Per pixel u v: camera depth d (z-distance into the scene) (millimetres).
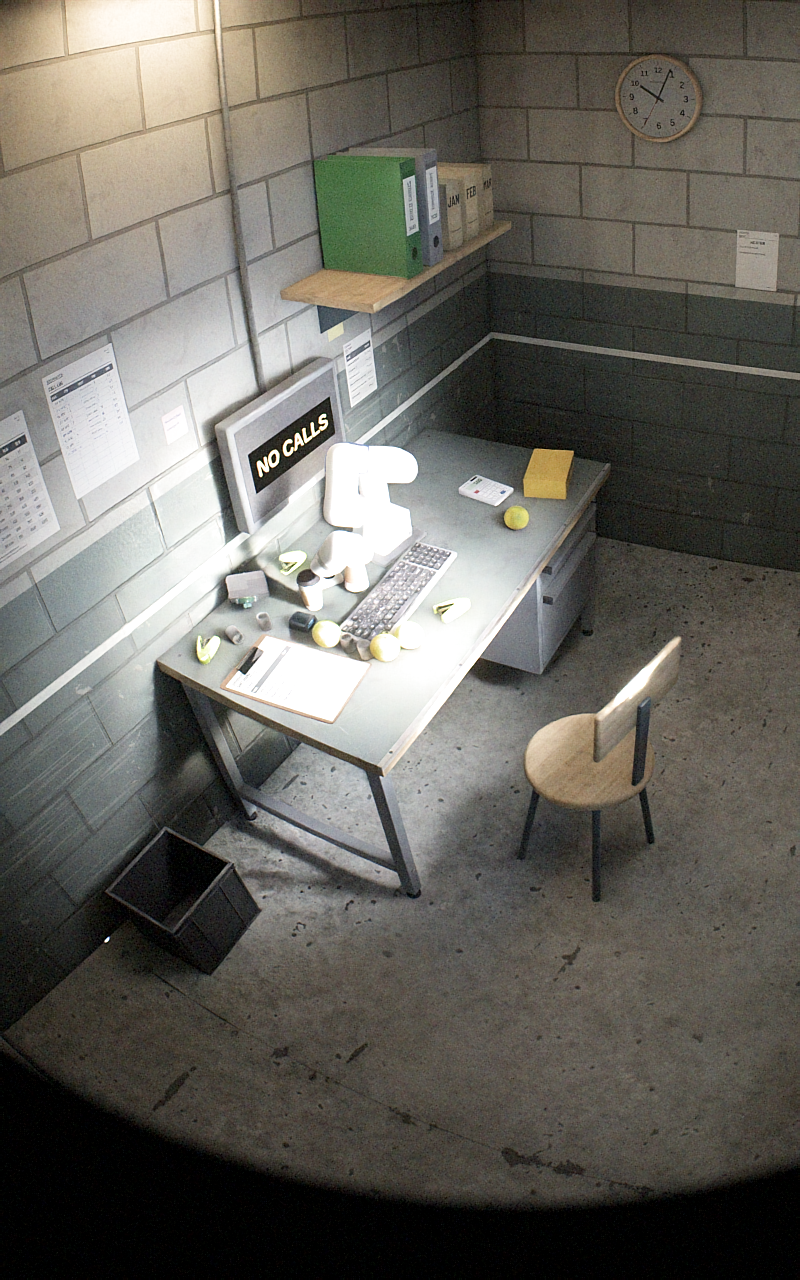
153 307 1862
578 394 3416
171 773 1917
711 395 3170
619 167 3044
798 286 2896
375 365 2752
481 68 3145
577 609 2785
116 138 1703
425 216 2375
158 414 1899
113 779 1716
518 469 2786
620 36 2885
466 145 3150
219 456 2107
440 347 3131
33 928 1357
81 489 1680
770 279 2932
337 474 2017
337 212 2356
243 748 2209
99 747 1685
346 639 1976
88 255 1668
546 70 3041
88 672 1677
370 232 2328
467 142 3154
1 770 1390
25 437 1533
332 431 2393
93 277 1687
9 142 1440
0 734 1402
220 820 2093
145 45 1737
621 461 3432
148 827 1811
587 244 3193
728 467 3233
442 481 2731
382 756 1633
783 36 2647
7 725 1425
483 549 2377
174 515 1960
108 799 1690
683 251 3041
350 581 2173
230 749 2154
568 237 3217
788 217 2837
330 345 2520
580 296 3274
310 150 2338
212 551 2094
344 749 1649
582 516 2658
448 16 2924
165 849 1759
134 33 1701
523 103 3120
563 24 2957
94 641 1702
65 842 1528
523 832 1991
